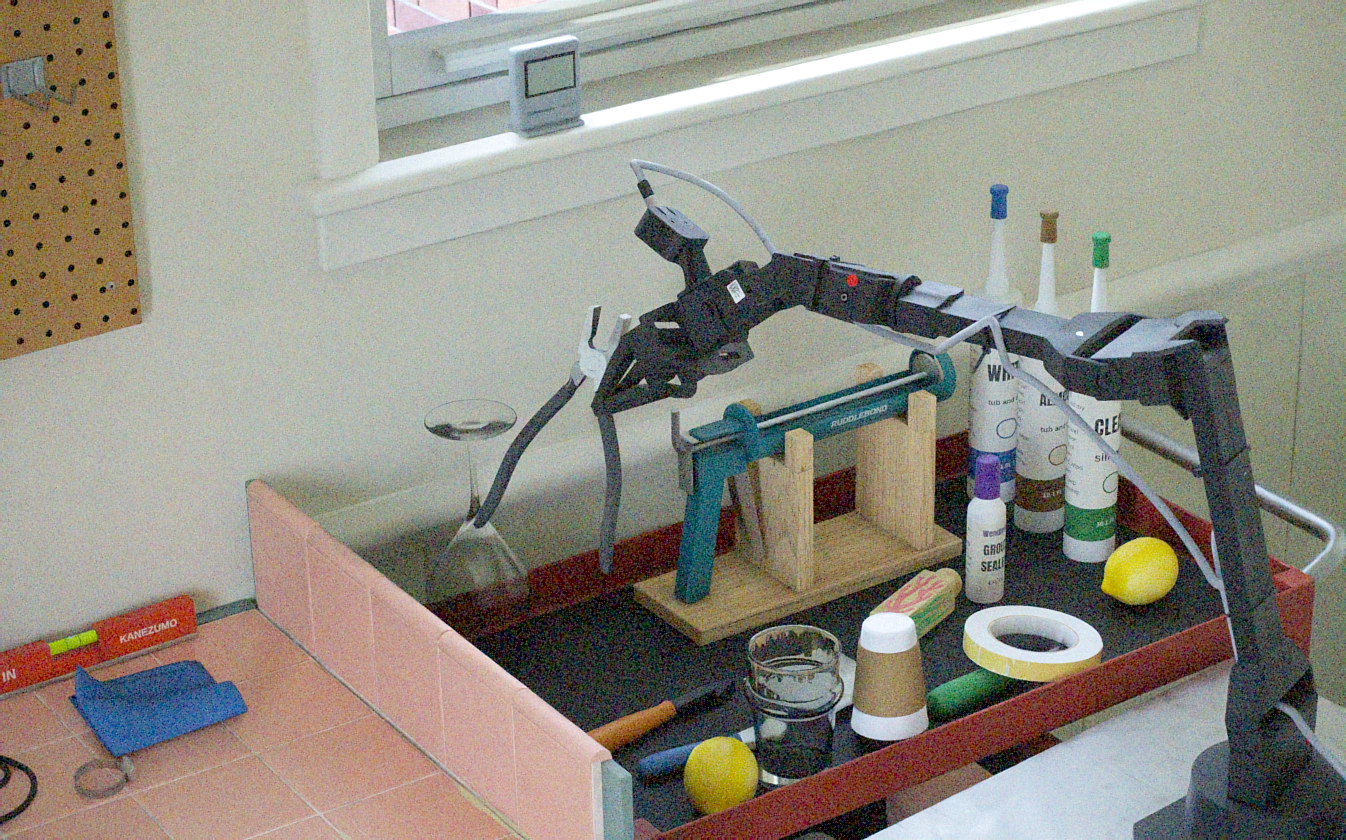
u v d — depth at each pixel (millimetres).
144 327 2468
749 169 2772
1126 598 2687
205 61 2415
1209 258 3154
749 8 2809
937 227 2930
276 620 2570
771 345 2861
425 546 2700
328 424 2605
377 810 2296
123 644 2511
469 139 2586
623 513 2823
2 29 2278
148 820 2287
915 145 2877
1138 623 2678
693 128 2701
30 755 2377
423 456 2675
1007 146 2946
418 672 2345
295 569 2505
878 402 2719
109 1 2322
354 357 2597
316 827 2274
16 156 2322
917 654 2468
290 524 2491
